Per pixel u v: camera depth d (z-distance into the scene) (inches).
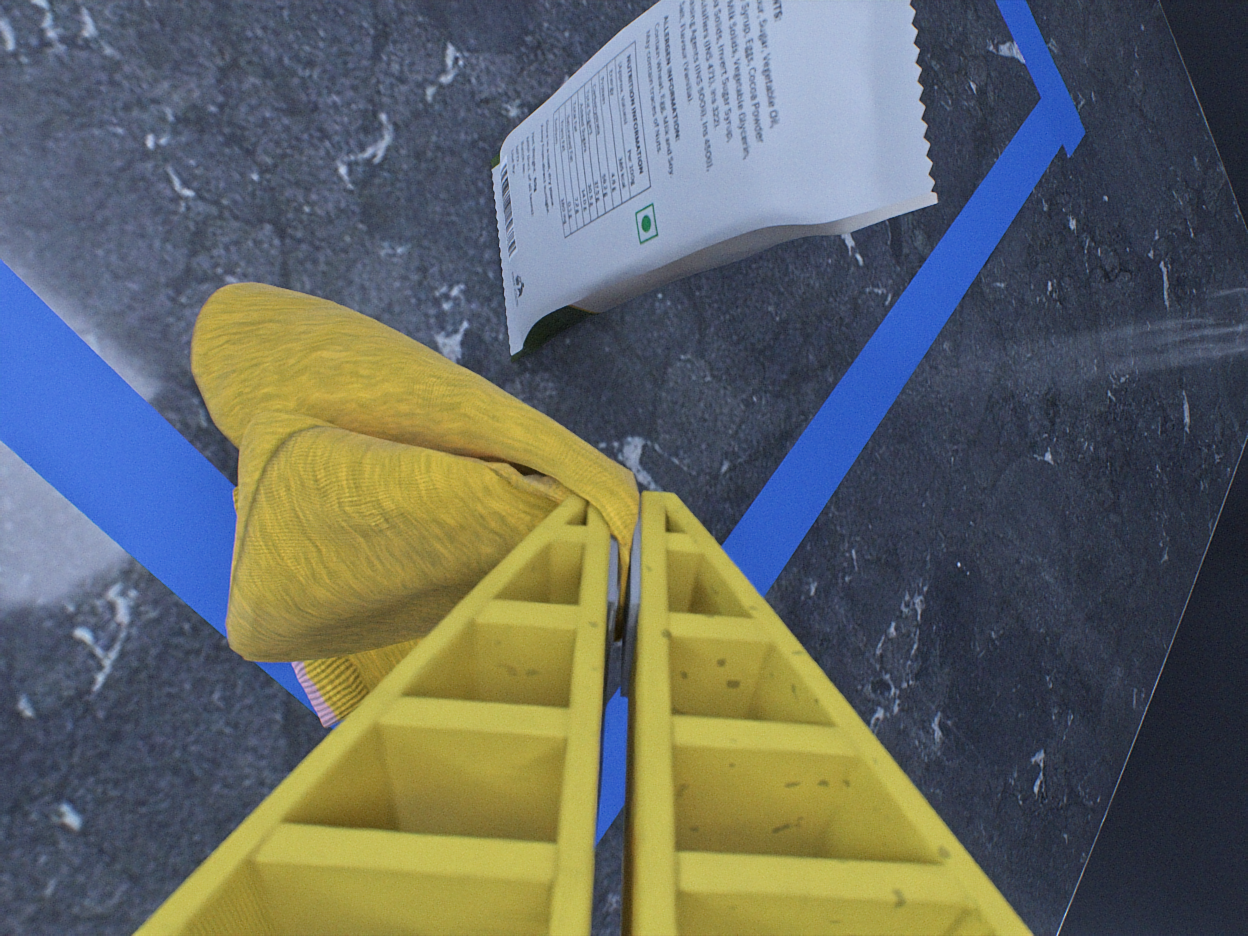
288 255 10.64
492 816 3.35
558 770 3.13
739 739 3.04
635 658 3.65
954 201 18.83
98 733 9.26
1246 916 17.98
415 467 4.59
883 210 6.47
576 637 3.41
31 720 8.90
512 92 12.55
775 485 15.29
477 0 12.27
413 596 5.76
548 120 9.65
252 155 10.42
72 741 9.11
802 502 15.66
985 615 18.87
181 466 9.85
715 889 2.56
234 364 6.16
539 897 2.62
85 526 9.27
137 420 9.60
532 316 10.74
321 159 10.91
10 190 8.96
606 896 12.94
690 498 14.18
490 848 2.61
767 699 3.60
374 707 3.01
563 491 4.30
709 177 7.38
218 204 10.18
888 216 6.45
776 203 6.94
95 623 9.29
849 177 6.60
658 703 3.13
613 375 13.39
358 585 5.38
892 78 6.29
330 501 4.89
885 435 17.12
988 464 19.16
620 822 13.14
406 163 11.57
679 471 14.07
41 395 9.07
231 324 6.48
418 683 3.17
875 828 3.01
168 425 9.78
